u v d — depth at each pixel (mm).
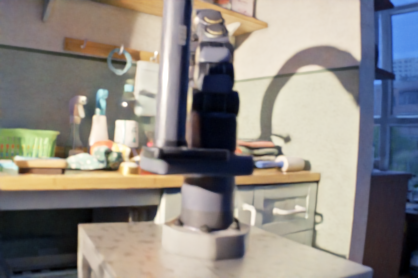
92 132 1240
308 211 1289
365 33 1221
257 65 1594
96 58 1323
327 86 1306
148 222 898
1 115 1132
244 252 665
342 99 1254
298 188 1250
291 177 1210
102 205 861
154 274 548
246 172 677
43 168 776
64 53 1251
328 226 1273
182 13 605
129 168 888
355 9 1214
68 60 1261
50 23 1214
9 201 732
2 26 1117
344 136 1243
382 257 1392
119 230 799
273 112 1511
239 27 1565
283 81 1474
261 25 1516
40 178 744
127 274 538
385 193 1372
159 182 917
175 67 604
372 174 1319
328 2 1305
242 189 1095
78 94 1289
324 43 1319
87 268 795
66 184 778
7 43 1131
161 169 607
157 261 610
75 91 1282
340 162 1251
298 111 1408
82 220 1309
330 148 1286
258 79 1586
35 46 1188
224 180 668
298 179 1232
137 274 542
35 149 1012
